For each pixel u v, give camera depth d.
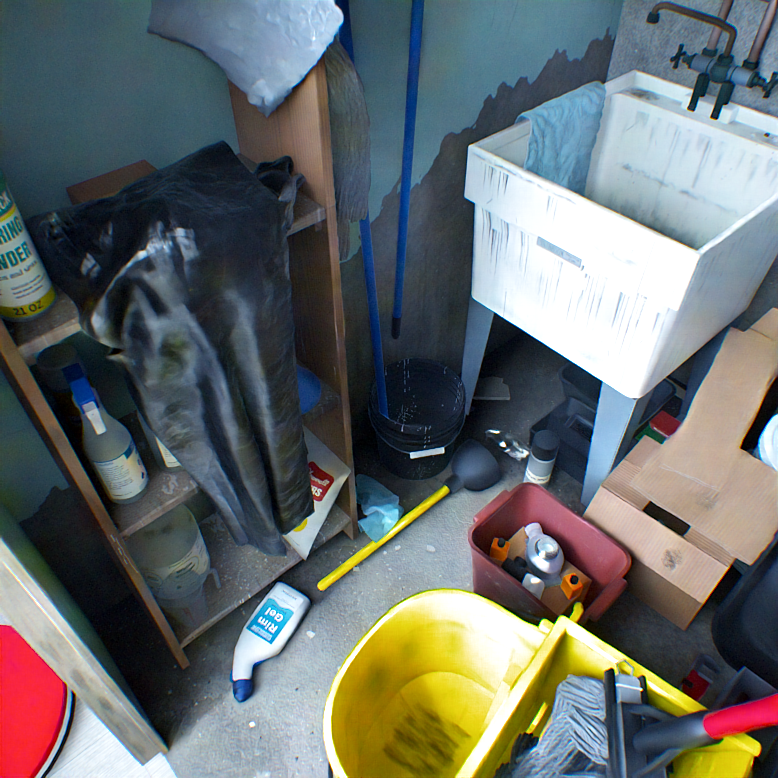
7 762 1.339
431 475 1.881
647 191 1.762
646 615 1.609
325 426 1.508
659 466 1.497
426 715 1.337
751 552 1.354
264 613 1.566
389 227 1.560
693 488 1.458
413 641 1.283
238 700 1.456
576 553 1.553
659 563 1.447
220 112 1.117
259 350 0.981
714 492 1.441
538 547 1.489
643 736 0.799
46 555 1.398
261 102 0.969
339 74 1.030
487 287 1.655
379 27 1.238
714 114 1.559
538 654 0.922
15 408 1.161
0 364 1.003
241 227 0.871
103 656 1.302
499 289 1.624
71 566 1.466
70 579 1.486
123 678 1.487
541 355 2.238
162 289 0.860
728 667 1.522
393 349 1.849
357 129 1.119
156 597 1.546
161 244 0.838
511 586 1.421
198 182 0.922
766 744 1.407
